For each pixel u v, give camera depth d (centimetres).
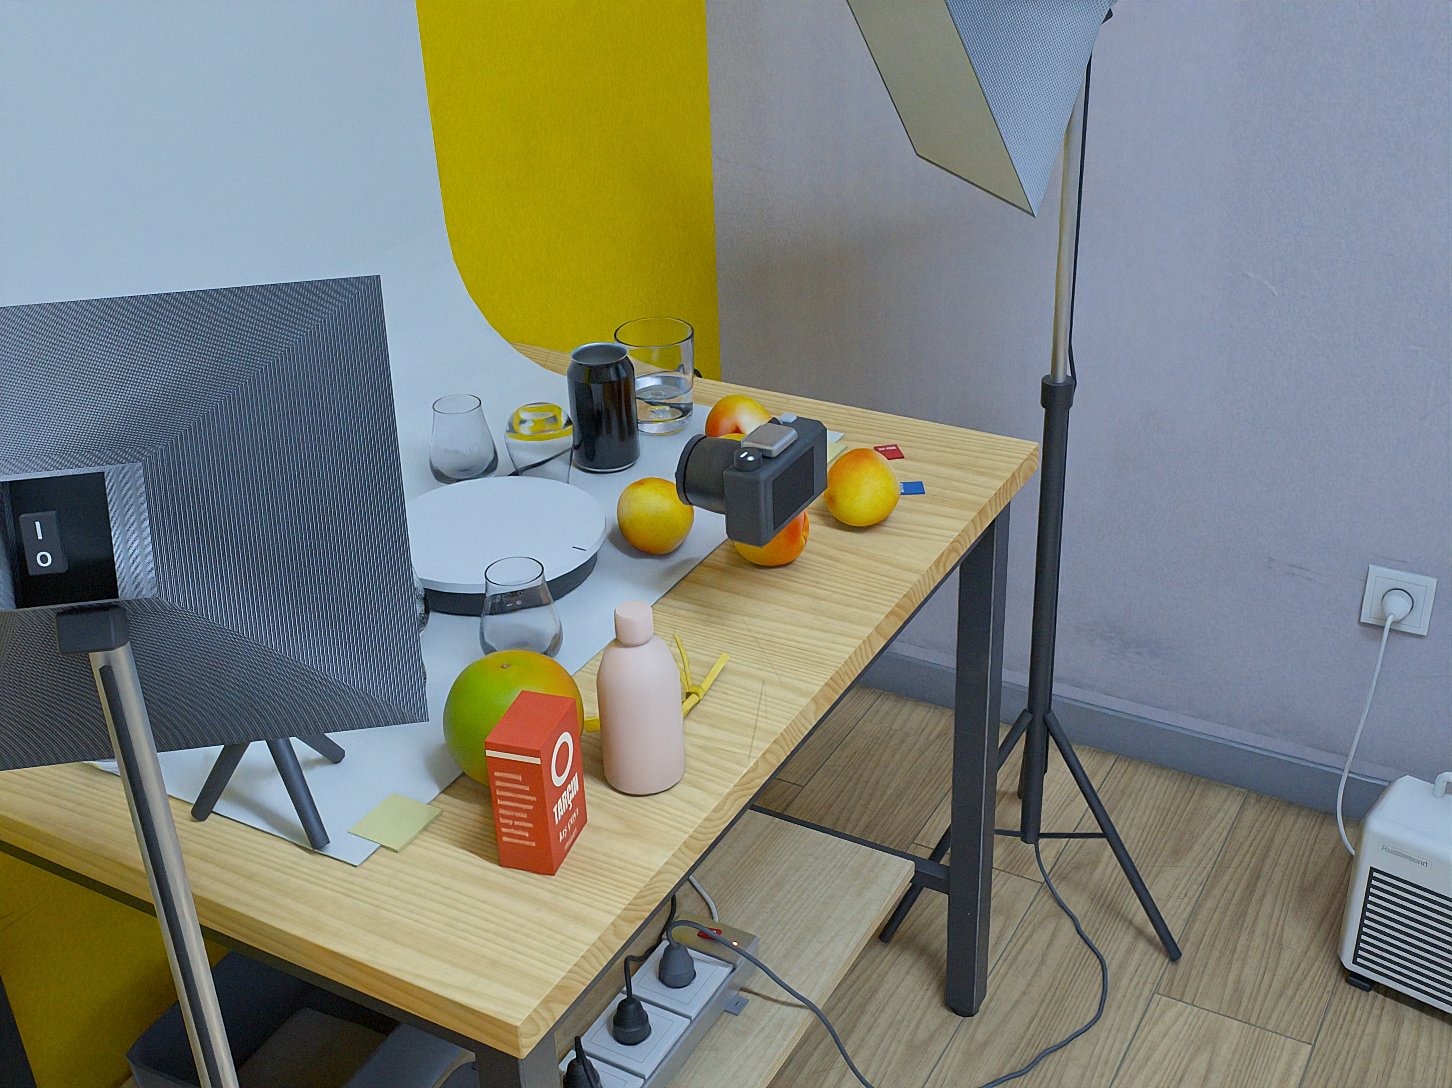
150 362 80.3
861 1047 199.9
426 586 141.9
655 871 114.3
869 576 147.8
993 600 174.4
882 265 233.3
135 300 87.6
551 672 120.2
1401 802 196.9
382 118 174.7
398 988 106.7
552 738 110.8
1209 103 201.7
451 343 185.0
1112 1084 193.7
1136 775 244.1
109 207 146.5
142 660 77.4
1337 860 226.2
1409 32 187.5
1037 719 206.7
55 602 88.1
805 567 149.6
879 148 225.7
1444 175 192.3
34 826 121.0
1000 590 175.5
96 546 88.2
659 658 117.4
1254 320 210.7
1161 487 227.2
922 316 233.7
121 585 66.0
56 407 76.1
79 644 69.3
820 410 178.7
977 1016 203.6
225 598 75.3
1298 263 204.9
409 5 174.8
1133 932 215.4
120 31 143.8
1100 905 220.1
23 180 138.4
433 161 183.1
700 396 183.0
